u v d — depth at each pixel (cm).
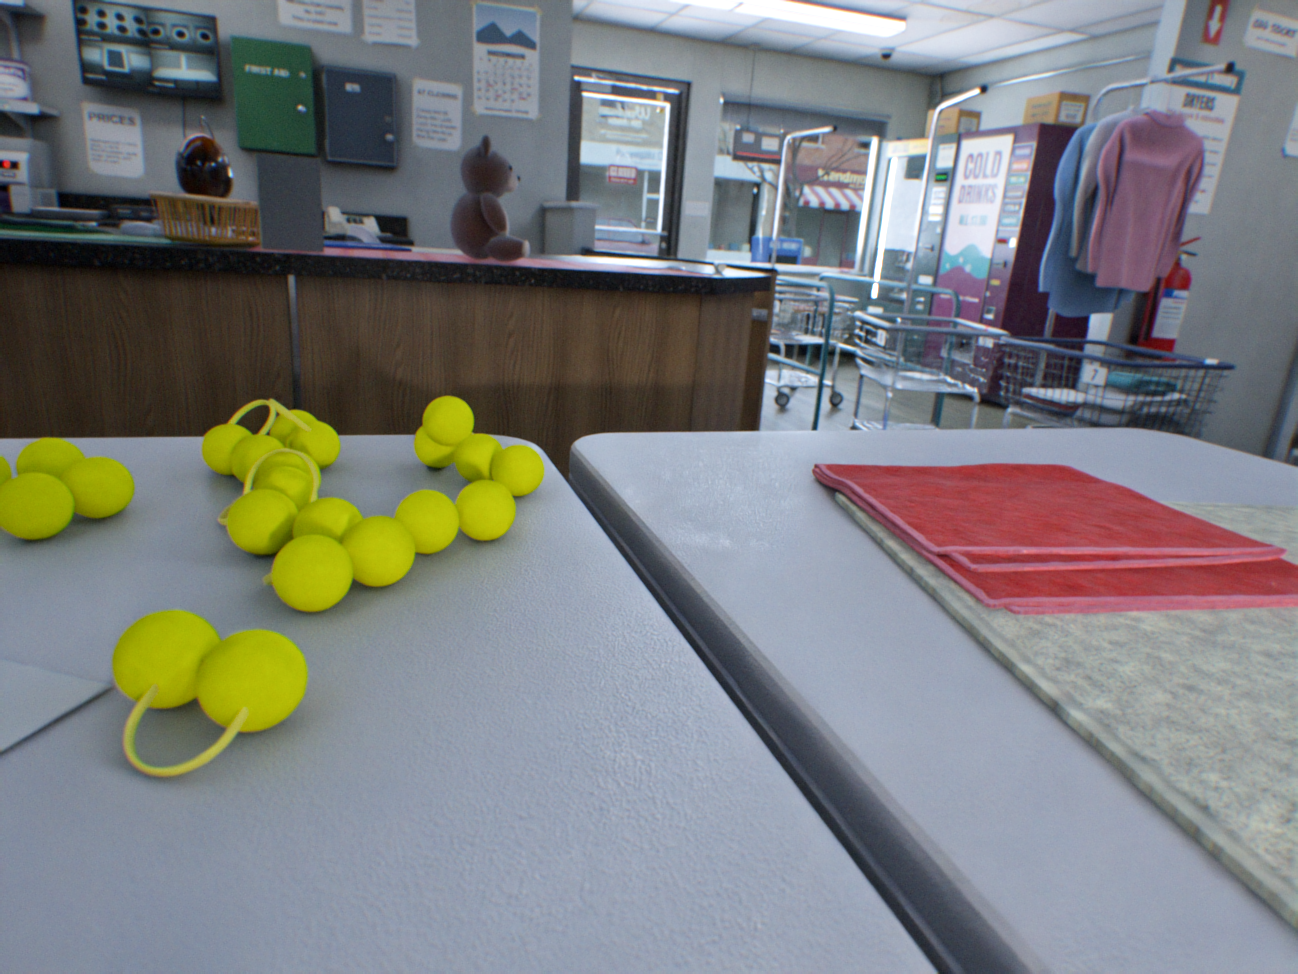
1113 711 28.3
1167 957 18.9
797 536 44.2
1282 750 26.7
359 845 20.4
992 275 556.7
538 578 36.6
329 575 31.0
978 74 681.6
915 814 23.1
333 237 325.5
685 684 28.9
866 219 764.9
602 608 34.2
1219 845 22.1
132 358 146.5
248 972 16.9
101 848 19.8
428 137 374.5
